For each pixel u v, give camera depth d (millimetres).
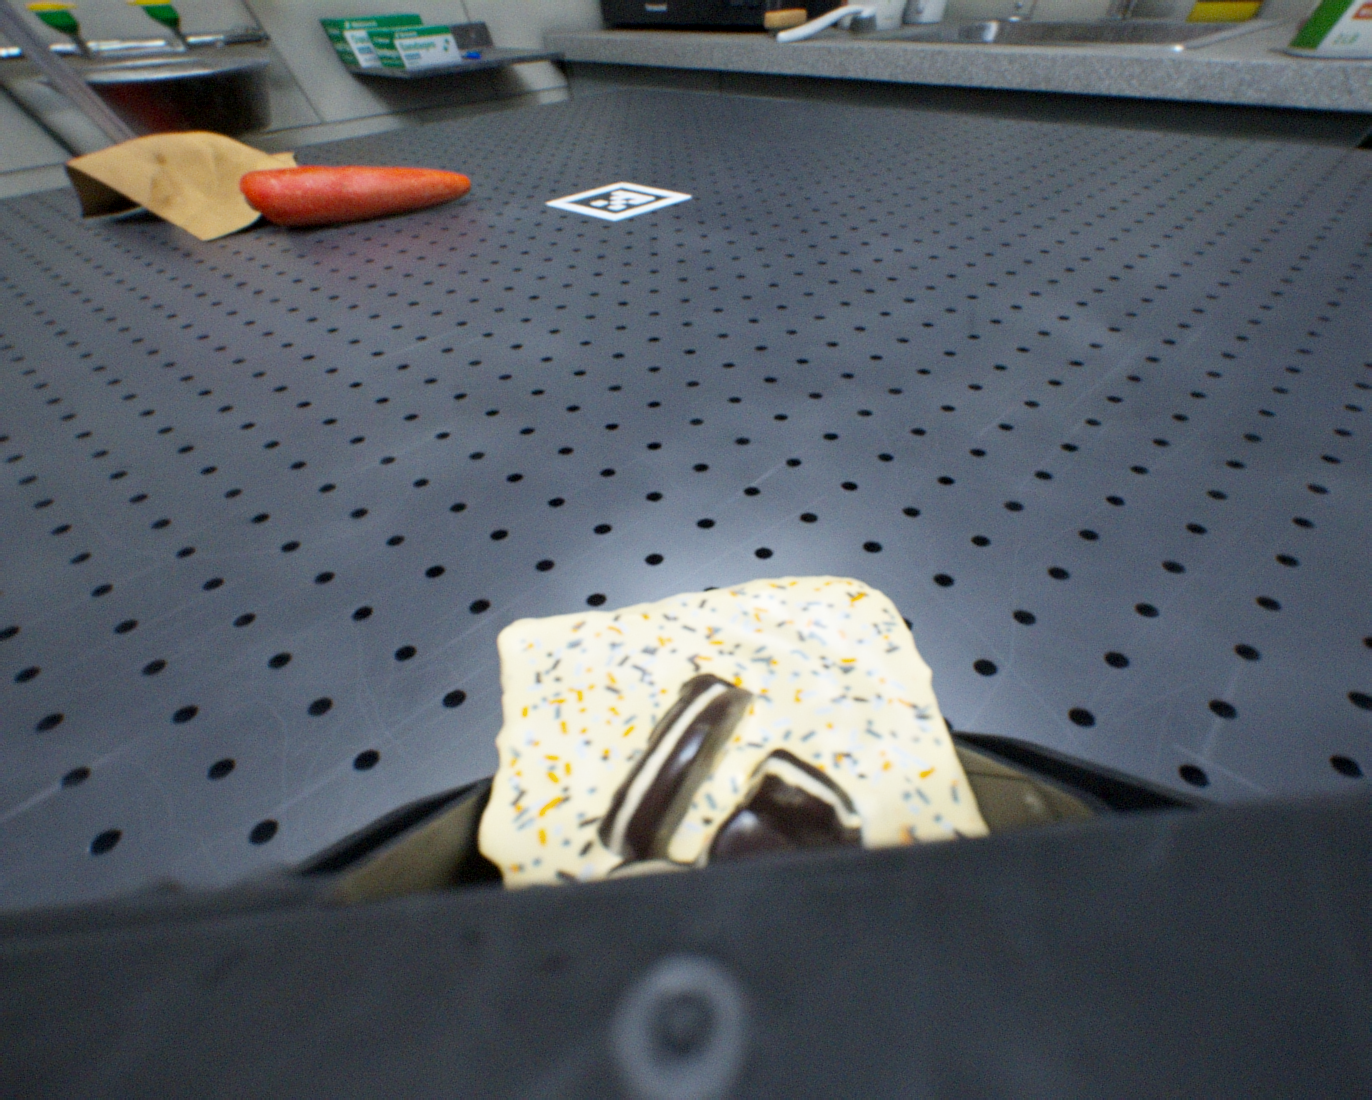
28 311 283
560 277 292
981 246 304
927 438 184
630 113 618
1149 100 629
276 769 113
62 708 125
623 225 348
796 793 64
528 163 470
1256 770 107
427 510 167
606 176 432
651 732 78
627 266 300
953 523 156
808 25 803
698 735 68
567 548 154
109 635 139
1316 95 534
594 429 194
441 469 181
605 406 204
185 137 364
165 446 195
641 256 309
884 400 201
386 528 162
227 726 120
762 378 214
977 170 410
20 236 372
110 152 347
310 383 223
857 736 77
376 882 52
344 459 187
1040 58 635
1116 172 395
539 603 141
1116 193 361
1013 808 63
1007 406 196
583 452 185
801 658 86
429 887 61
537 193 405
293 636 137
